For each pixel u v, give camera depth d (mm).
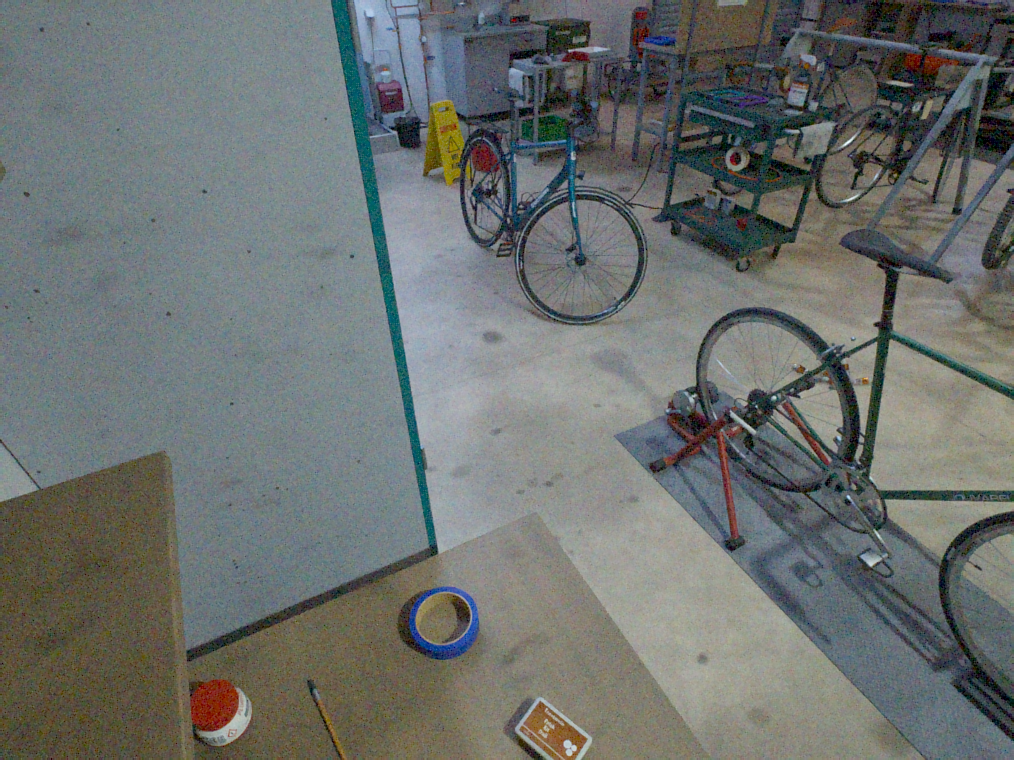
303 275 698
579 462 2267
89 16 477
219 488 820
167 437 736
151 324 647
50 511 478
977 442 2285
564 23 6085
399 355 840
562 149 5464
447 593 821
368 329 785
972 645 1529
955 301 3132
